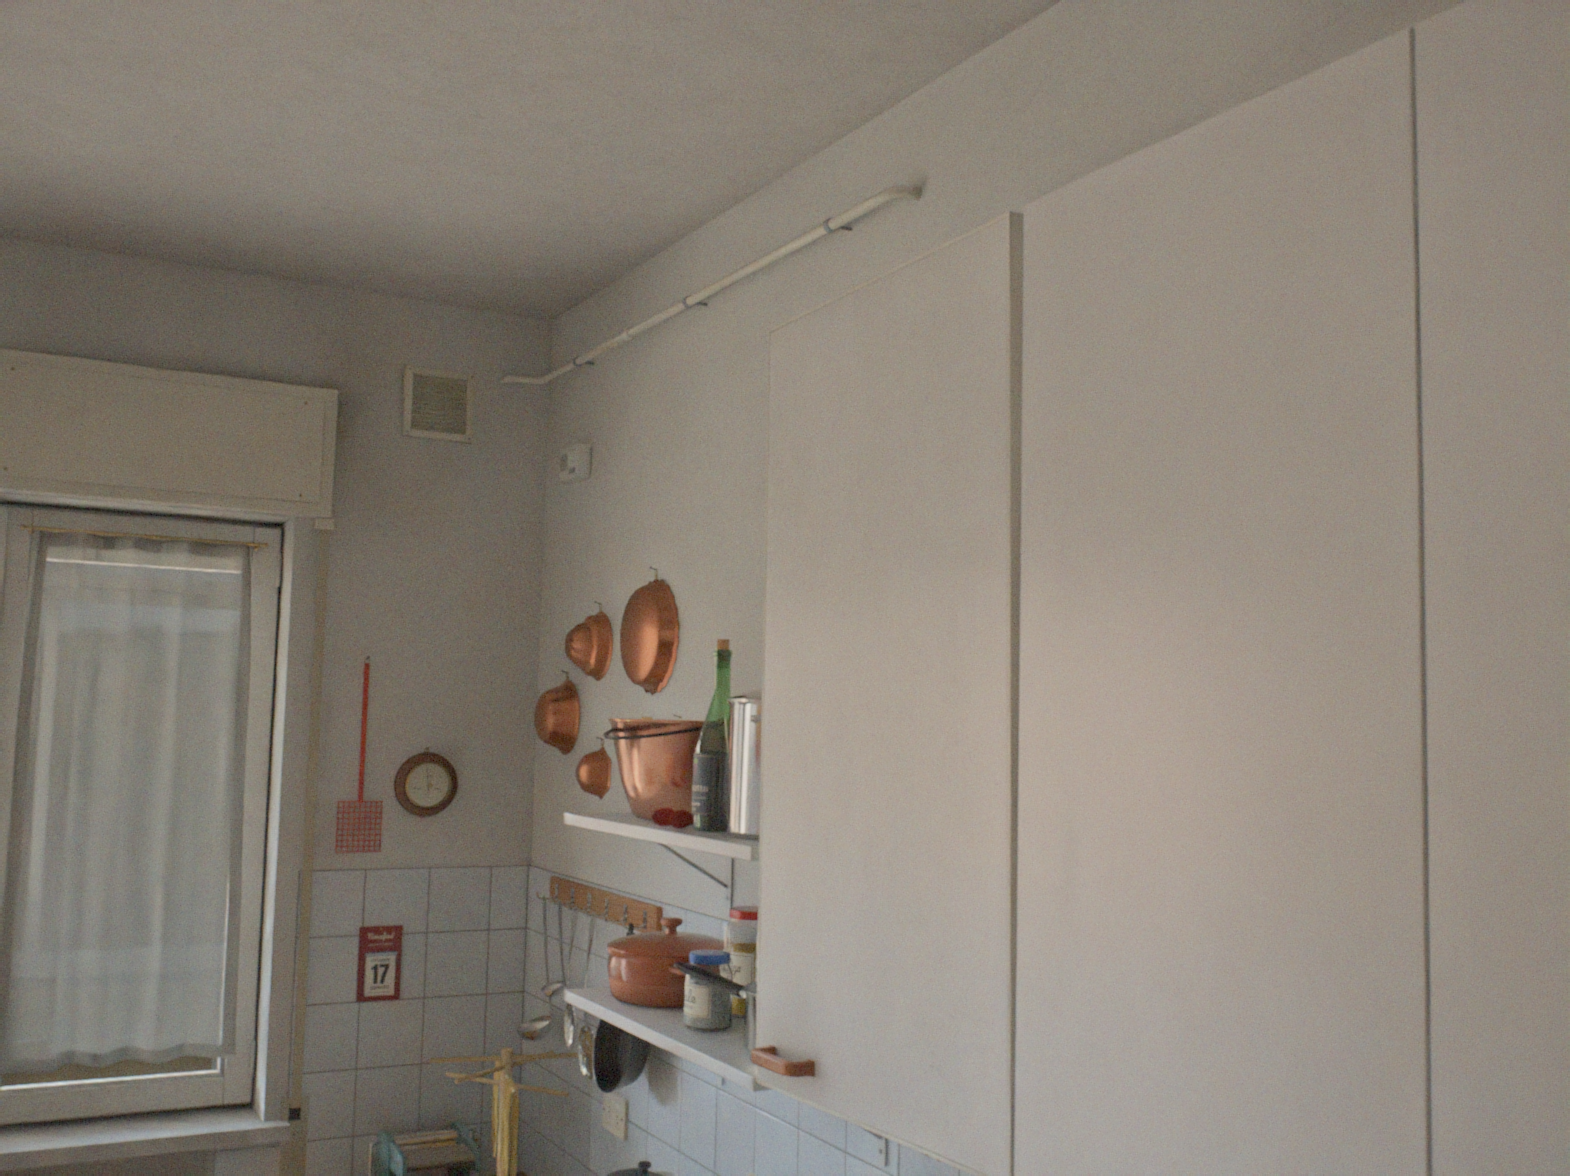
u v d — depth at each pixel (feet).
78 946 10.833
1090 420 4.746
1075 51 6.668
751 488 9.135
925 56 7.384
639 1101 9.913
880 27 7.087
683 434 10.054
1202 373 4.326
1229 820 4.122
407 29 7.220
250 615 11.437
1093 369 4.749
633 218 9.891
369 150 8.794
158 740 11.160
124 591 11.018
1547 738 3.315
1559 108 3.387
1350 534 3.826
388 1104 11.390
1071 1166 4.590
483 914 11.845
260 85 7.906
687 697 9.731
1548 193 3.398
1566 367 3.333
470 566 12.018
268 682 11.578
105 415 10.643
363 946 11.372
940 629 5.392
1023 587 4.988
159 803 11.080
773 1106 8.356
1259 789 4.036
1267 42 5.659
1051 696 4.825
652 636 9.936
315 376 11.536
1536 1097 3.279
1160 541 4.433
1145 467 4.510
